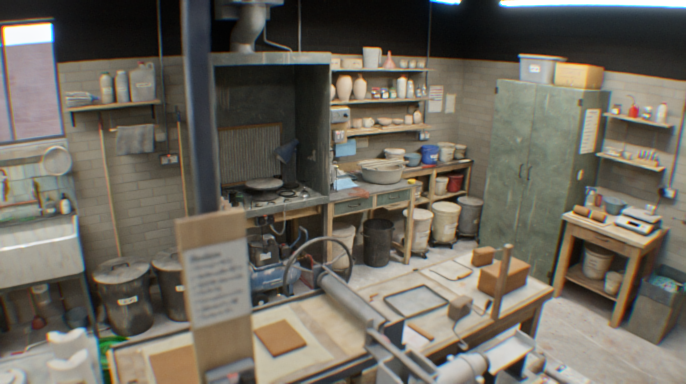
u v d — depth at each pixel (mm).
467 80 4817
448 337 1980
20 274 2534
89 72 2894
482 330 2065
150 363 1575
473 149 4923
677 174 2991
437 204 4642
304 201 3318
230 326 1188
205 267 1091
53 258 2632
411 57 4398
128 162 3236
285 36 3619
